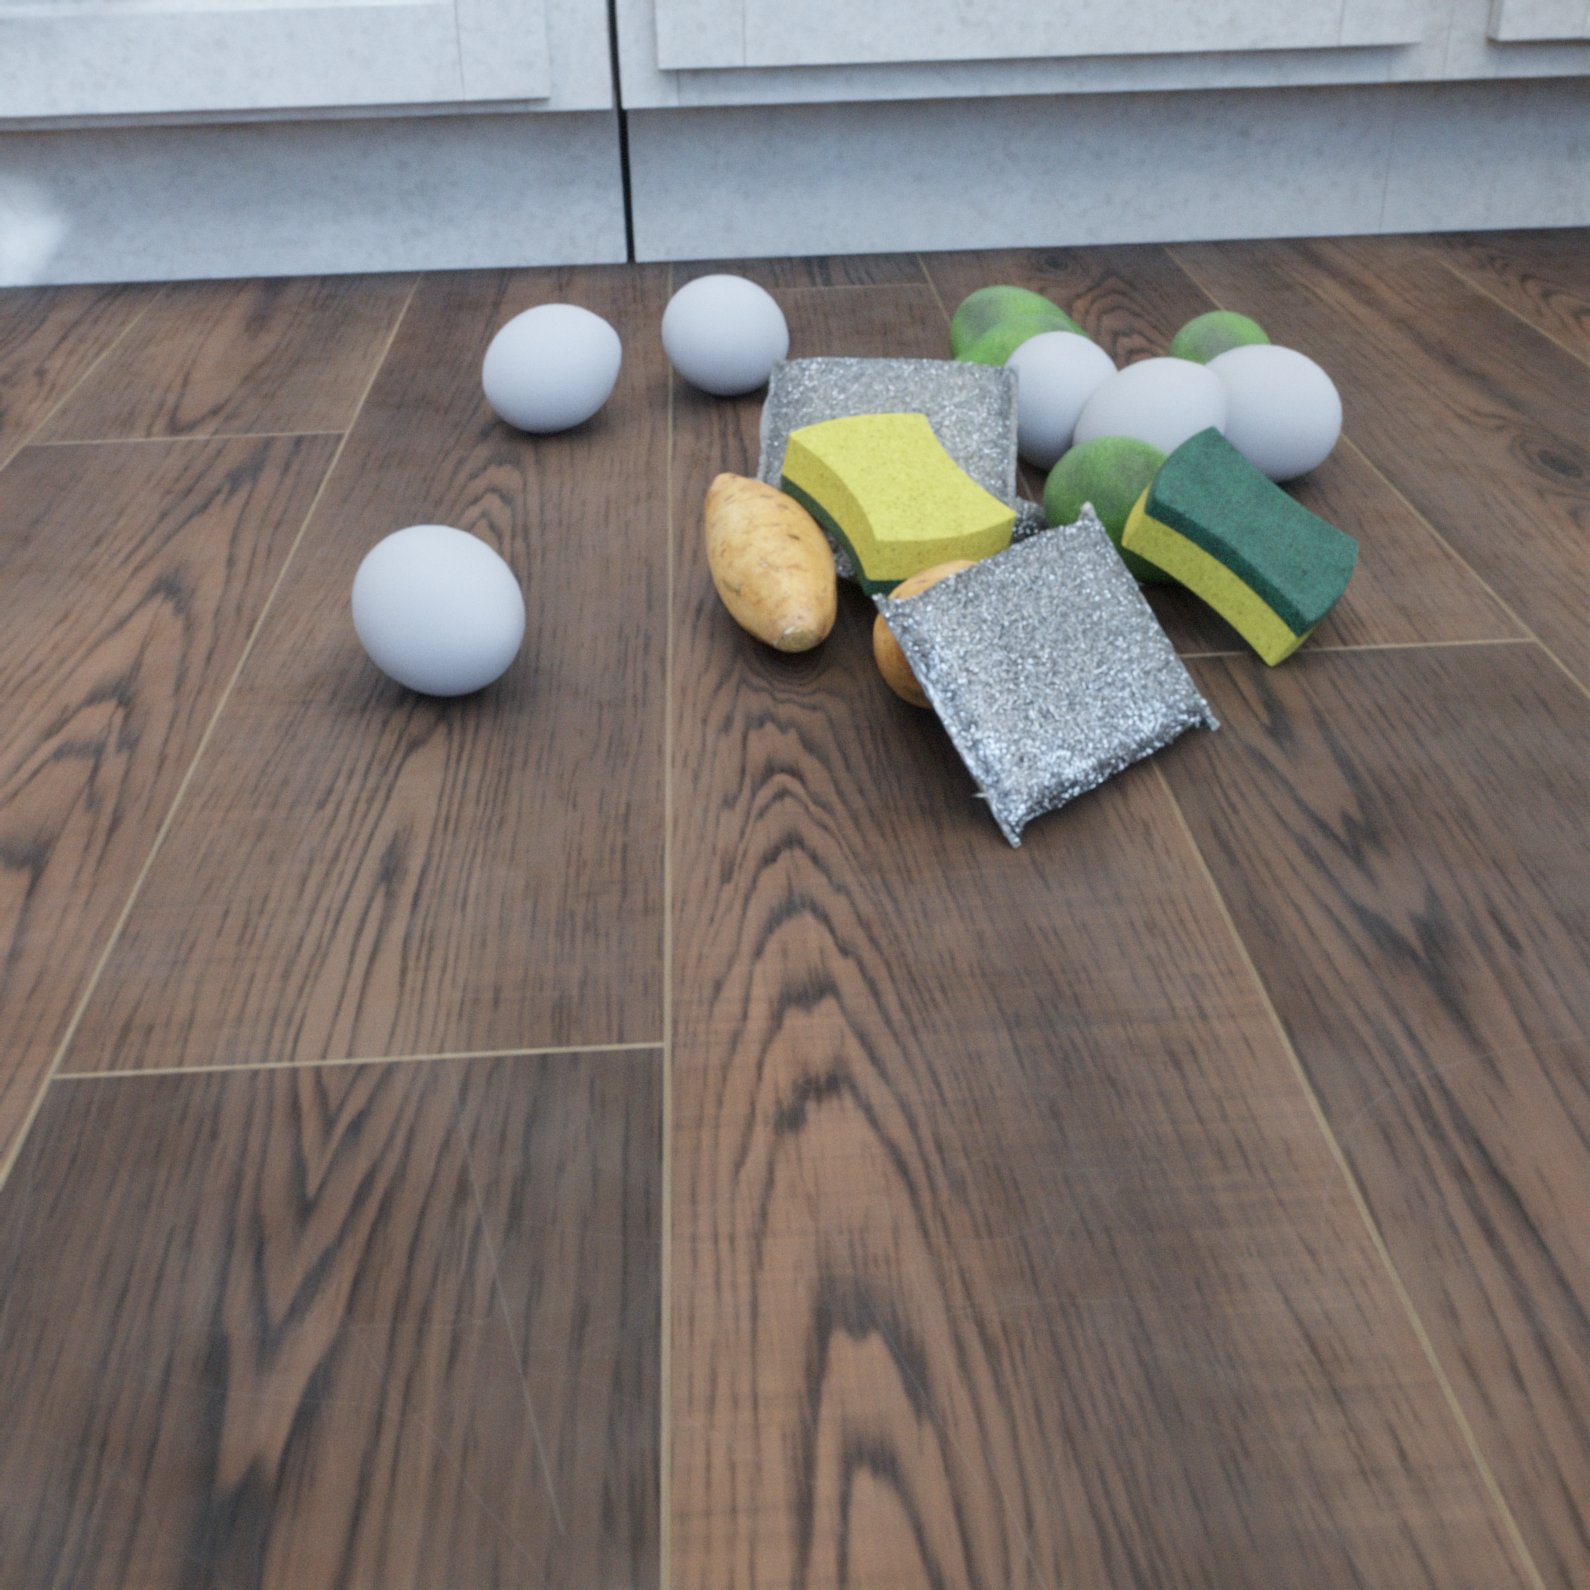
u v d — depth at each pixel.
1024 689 0.631
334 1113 0.505
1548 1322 0.429
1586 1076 0.506
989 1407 0.412
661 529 0.869
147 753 0.688
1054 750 0.627
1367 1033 0.525
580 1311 0.440
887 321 1.163
